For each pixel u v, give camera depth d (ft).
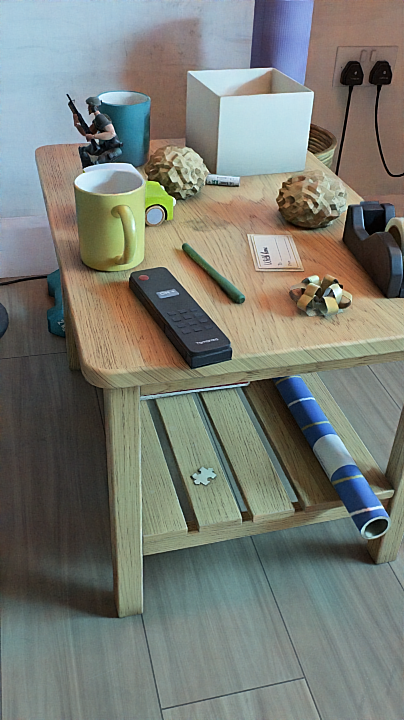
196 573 3.242
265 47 4.269
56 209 3.128
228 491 2.994
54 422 4.056
